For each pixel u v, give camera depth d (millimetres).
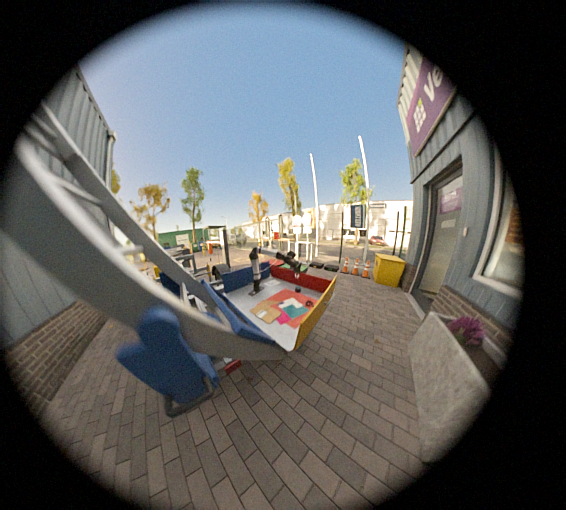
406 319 675
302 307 765
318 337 927
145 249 467
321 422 262
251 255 943
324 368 603
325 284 870
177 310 191
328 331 968
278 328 600
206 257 6287
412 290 985
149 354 120
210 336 252
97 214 923
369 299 1287
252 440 226
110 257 98
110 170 1005
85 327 488
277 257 875
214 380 248
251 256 946
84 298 69
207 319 258
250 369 699
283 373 641
